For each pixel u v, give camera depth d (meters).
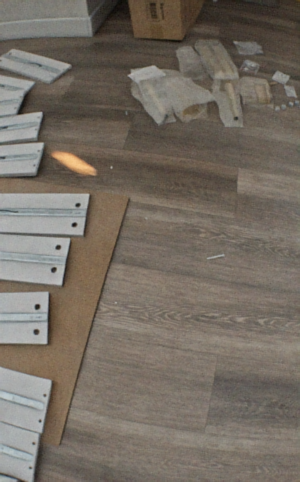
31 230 0.811
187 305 0.743
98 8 1.244
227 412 0.632
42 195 0.859
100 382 0.665
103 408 0.638
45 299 0.729
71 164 0.932
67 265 0.784
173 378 0.669
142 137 0.977
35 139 0.976
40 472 0.566
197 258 0.796
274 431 0.606
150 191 0.885
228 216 0.849
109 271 0.782
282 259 0.792
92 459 0.586
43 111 1.045
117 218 0.842
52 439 0.599
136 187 0.892
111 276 0.776
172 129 0.992
